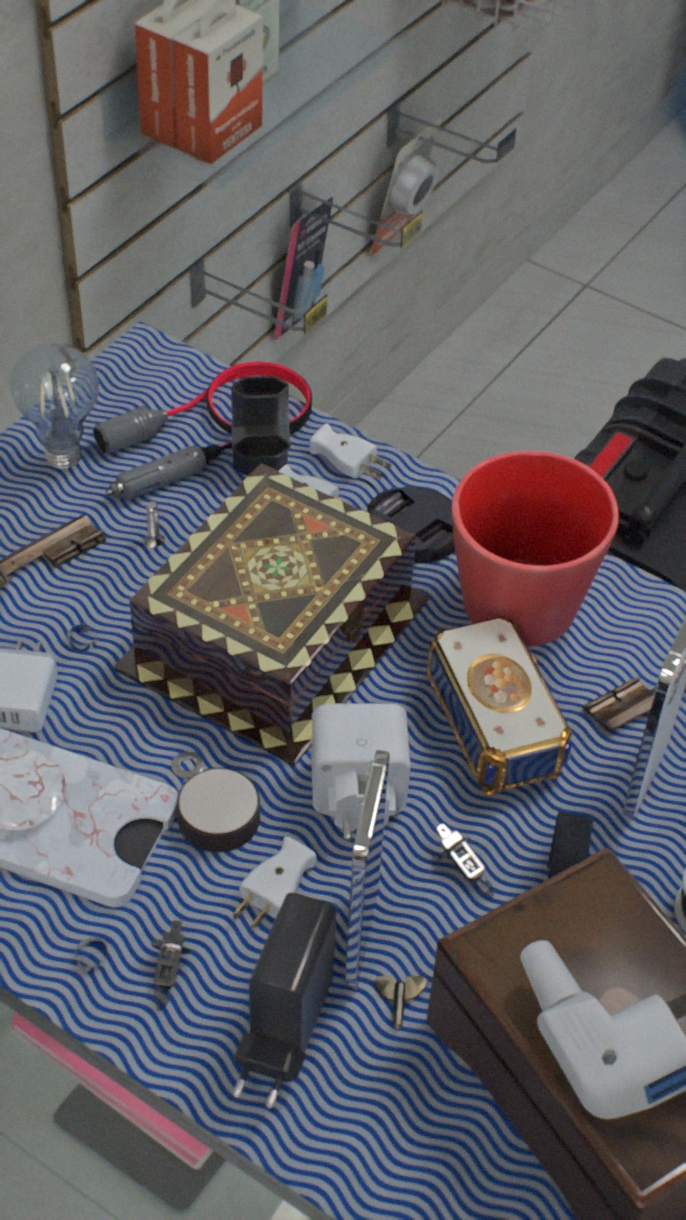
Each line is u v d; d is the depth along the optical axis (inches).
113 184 72.67
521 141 107.81
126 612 46.41
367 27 84.27
